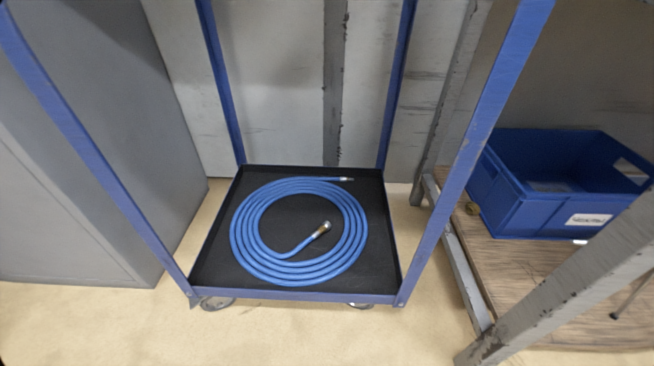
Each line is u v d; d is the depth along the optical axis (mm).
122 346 638
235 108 846
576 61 715
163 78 750
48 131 452
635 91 763
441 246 881
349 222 772
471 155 308
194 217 960
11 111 397
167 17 680
